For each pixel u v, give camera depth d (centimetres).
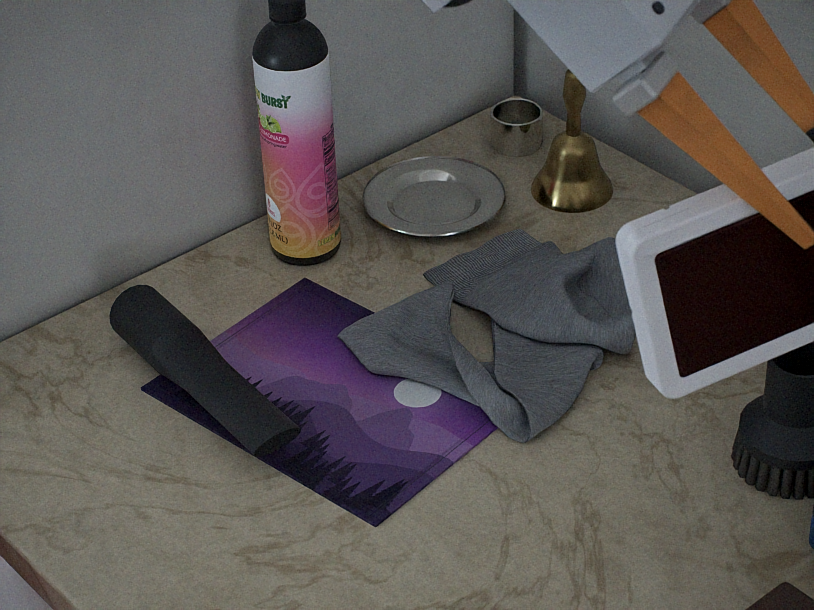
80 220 132.8
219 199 140.8
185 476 120.3
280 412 120.0
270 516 117.1
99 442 123.3
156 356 125.5
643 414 123.8
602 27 85.1
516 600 110.7
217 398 121.4
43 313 134.4
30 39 123.0
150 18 128.8
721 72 139.6
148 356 126.4
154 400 126.6
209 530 116.3
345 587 112.0
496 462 120.5
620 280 133.9
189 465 121.2
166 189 136.8
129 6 127.1
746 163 87.4
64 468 121.3
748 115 139.2
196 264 139.1
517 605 110.3
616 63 85.9
